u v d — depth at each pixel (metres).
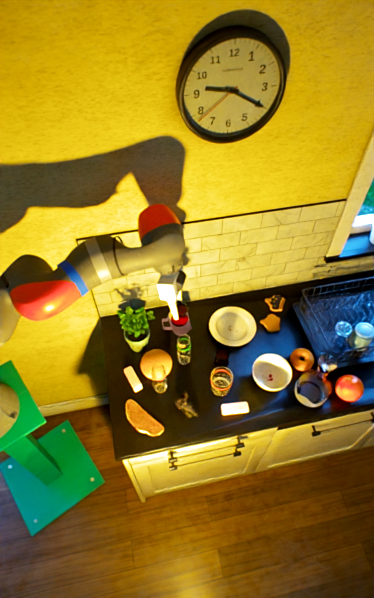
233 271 1.755
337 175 1.454
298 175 1.417
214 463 1.878
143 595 1.945
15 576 1.994
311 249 1.745
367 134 1.338
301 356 1.654
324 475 2.265
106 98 1.073
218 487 2.233
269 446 1.815
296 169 1.394
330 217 1.612
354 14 1.033
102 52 0.984
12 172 1.185
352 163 1.424
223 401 1.567
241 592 1.949
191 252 1.606
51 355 1.993
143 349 1.693
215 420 1.522
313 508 2.165
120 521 2.136
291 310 1.820
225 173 1.347
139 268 1.170
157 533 2.101
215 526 2.119
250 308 1.829
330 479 2.252
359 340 1.614
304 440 1.888
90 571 2.004
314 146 1.333
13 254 1.433
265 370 1.633
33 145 1.134
